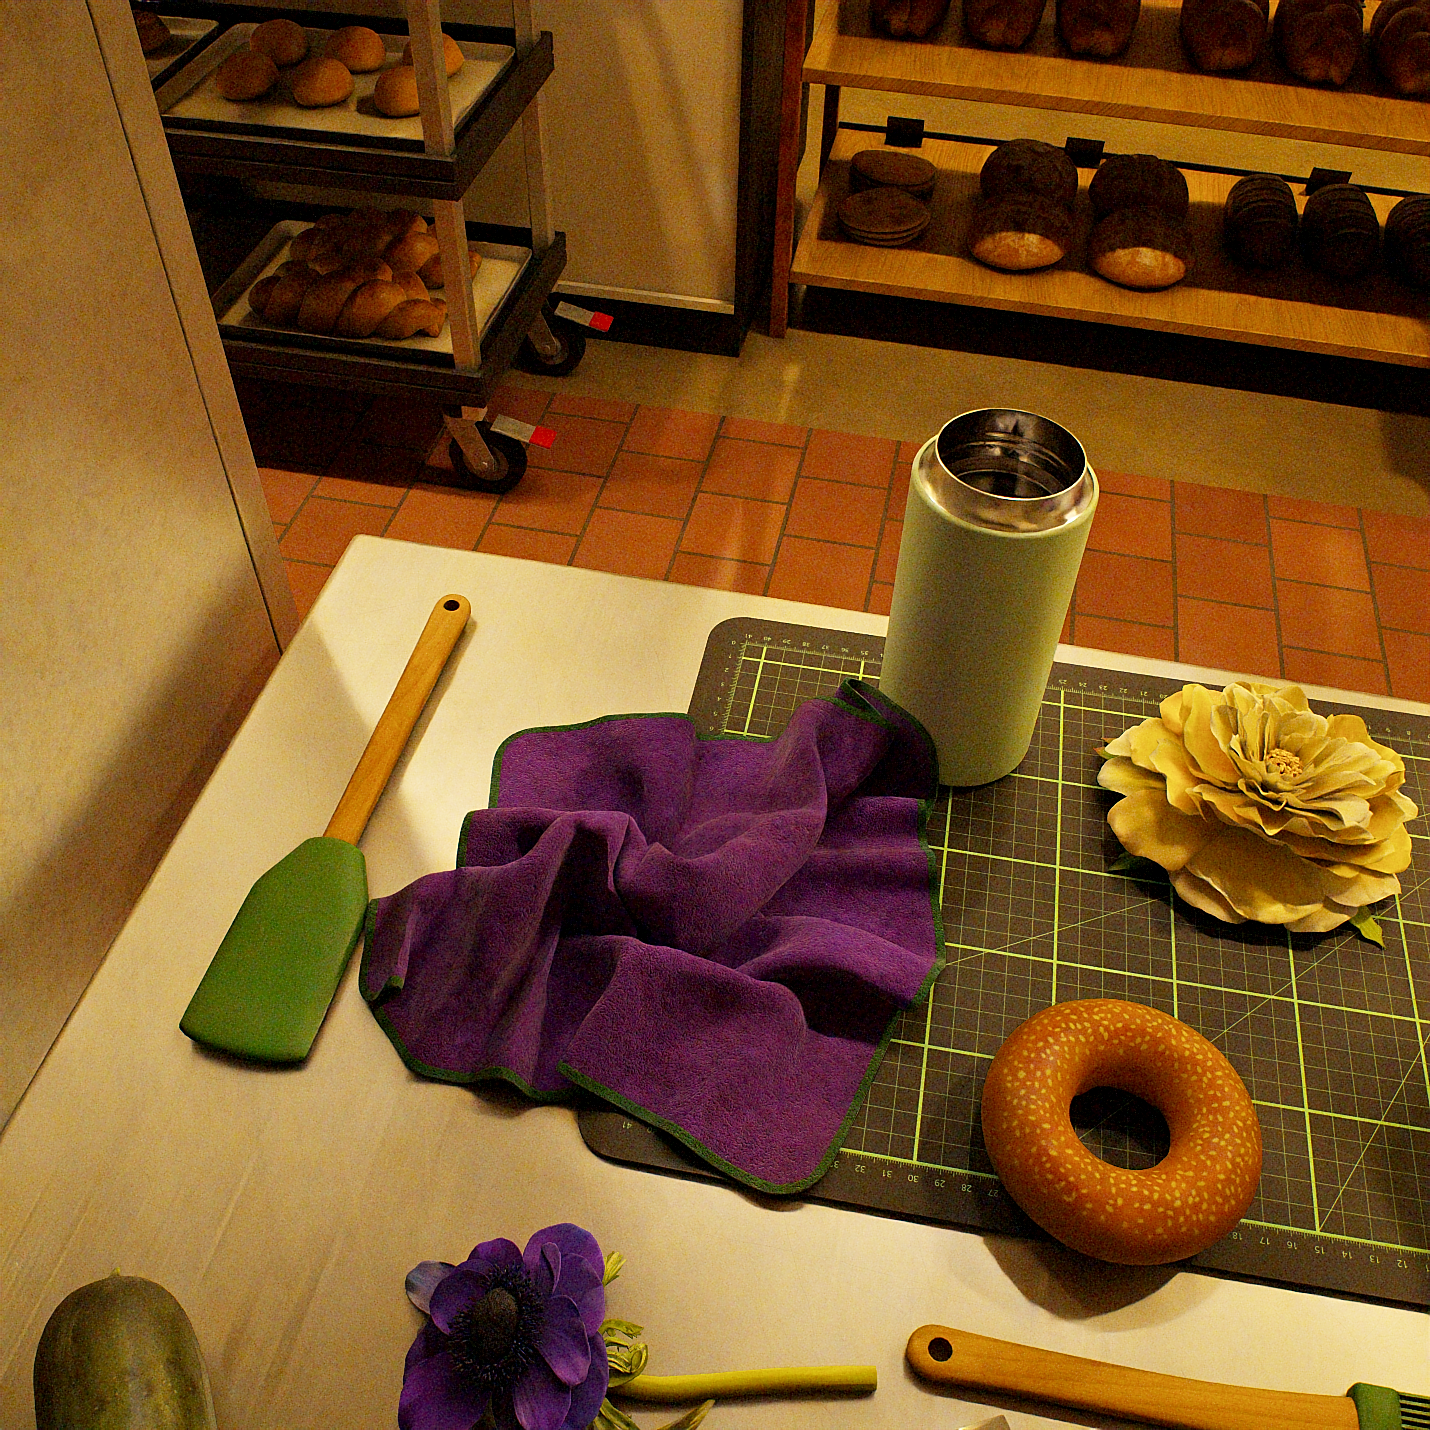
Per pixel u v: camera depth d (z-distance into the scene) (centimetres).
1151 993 56.3
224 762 64.4
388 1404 45.5
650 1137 51.8
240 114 189.3
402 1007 55.5
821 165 284.6
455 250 186.1
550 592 72.6
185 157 182.5
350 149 176.8
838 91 272.5
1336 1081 53.6
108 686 60.0
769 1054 52.8
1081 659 69.8
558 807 62.6
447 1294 46.1
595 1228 49.7
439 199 179.7
